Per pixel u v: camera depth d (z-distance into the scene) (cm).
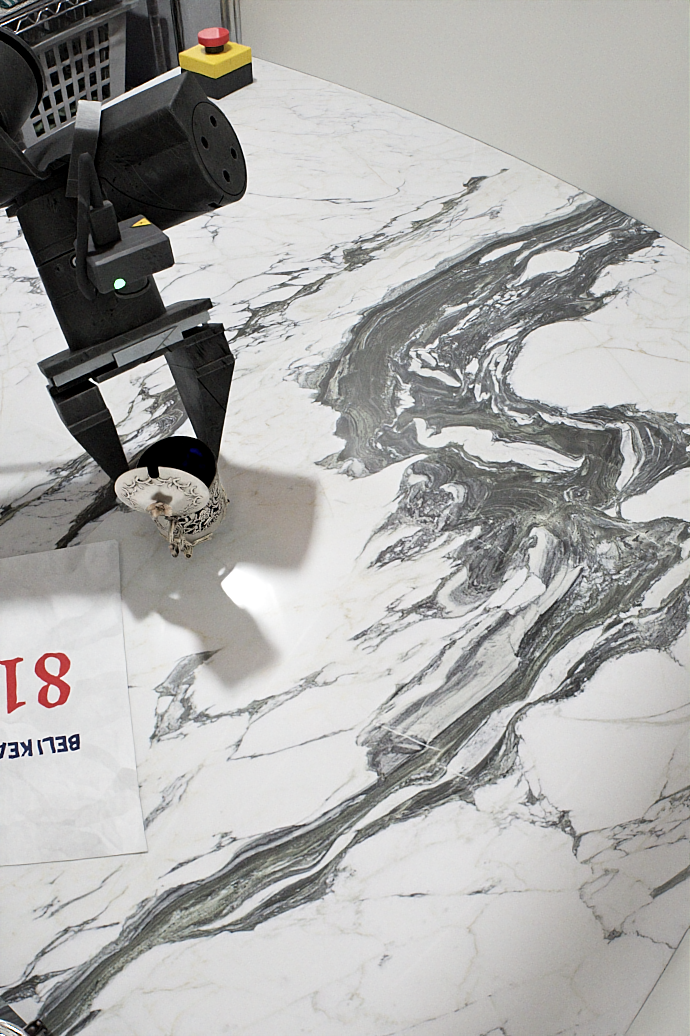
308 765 41.9
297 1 71.0
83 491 49.9
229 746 42.3
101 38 135.9
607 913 38.0
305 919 37.7
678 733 43.4
